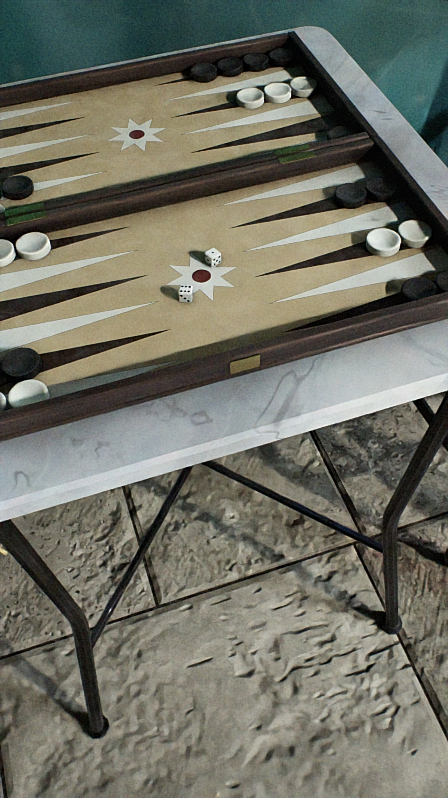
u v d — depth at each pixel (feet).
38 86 2.653
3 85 2.799
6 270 2.139
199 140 2.510
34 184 2.384
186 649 3.781
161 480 4.399
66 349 1.946
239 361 1.843
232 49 2.782
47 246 2.165
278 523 4.204
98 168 2.428
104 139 2.528
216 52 2.770
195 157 2.451
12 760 3.483
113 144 2.509
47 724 3.577
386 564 3.328
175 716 3.584
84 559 4.101
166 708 3.608
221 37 3.022
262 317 1.998
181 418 1.824
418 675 3.687
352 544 4.130
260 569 4.042
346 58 2.853
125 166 2.431
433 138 3.782
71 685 3.687
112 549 4.134
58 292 2.077
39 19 2.746
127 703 3.627
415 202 2.229
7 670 3.741
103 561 4.091
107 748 3.504
